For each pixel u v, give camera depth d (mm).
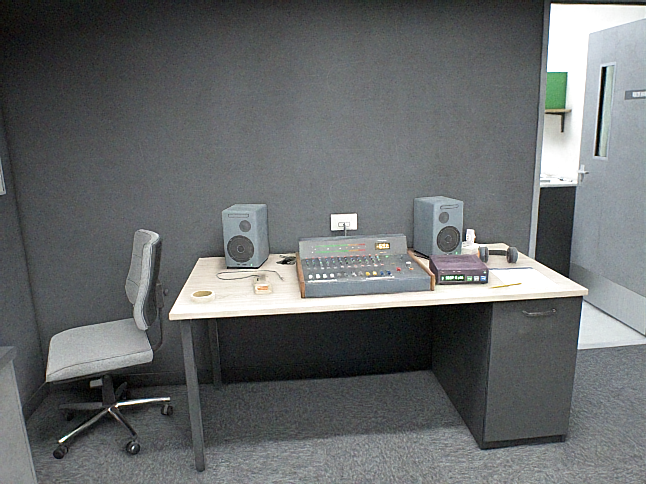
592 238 3902
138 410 2678
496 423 2237
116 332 2523
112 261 2744
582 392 2727
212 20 2508
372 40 2599
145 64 2528
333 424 2517
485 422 2232
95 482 2132
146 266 2261
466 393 2451
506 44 2662
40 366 2798
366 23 2577
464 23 2619
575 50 4239
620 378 2855
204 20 2505
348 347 2987
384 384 2884
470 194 2836
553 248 4336
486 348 2183
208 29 2517
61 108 2540
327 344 2970
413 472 2154
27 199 2628
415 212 2703
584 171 3873
